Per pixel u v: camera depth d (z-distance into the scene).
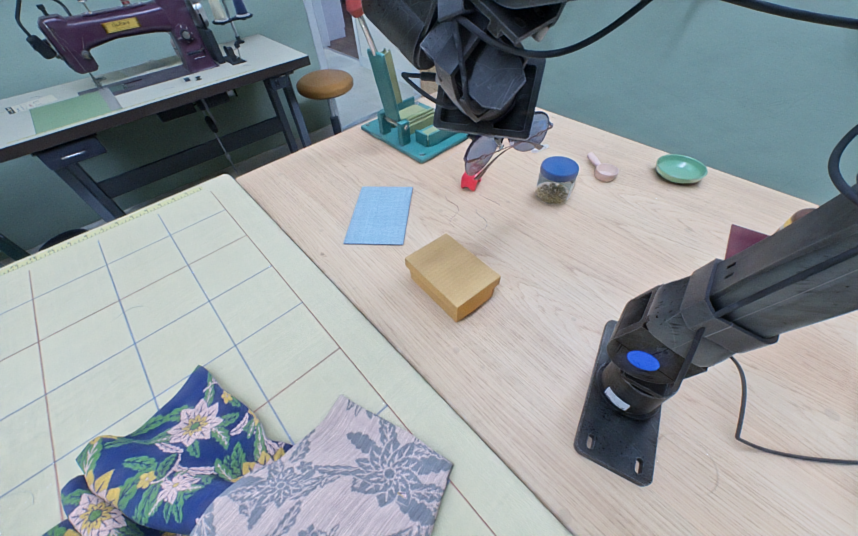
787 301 0.205
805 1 1.295
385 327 0.476
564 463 0.356
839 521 0.315
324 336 0.448
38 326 0.481
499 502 0.320
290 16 1.993
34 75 1.469
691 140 1.805
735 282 0.225
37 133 1.169
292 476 0.308
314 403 0.390
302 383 0.407
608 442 0.358
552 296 0.498
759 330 0.227
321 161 0.775
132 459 0.322
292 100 1.781
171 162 1.795
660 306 0.280
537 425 0.382
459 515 0.315
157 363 0.434
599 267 0.530
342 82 1.944
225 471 0.340
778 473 0.342
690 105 1.728
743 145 1.658
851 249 0.166
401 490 0.315
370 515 0.285
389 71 0.688
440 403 0.385
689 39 1.596
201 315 0.480
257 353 0.436
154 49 1.679
